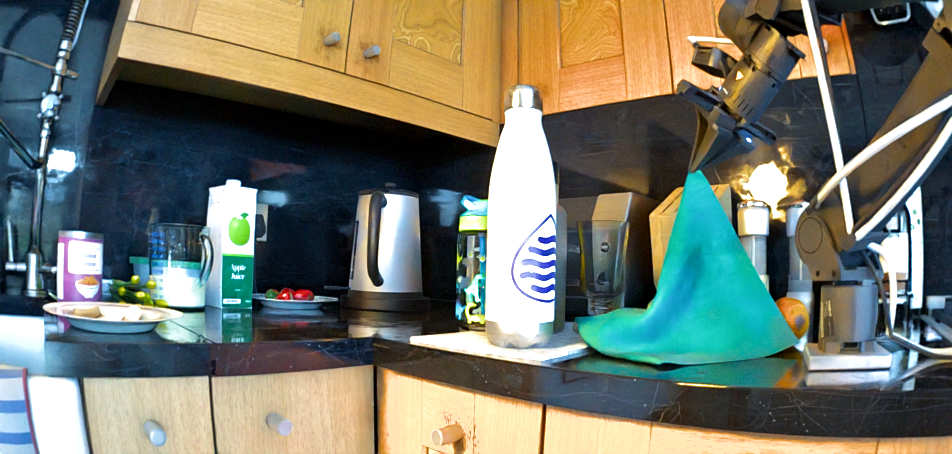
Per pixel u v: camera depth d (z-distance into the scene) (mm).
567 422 461
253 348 507
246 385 516
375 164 1439
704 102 520
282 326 661
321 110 1228
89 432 371
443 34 1201
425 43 1157
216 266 839
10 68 679
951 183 614
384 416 635
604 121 1138
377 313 945
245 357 499
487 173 1357
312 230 1285
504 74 1339
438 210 1467
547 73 1250
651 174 1055
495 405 519
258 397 526
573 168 1186
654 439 403
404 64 1100
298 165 1257
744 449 348
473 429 537
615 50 1134
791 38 846
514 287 531
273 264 1198
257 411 523
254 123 1163
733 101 510
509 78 1327
